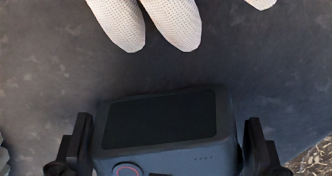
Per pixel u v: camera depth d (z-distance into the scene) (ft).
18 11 0.800
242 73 0.871
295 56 0.855
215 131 0.778
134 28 0.747
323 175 3.405
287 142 0.959
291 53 0.851
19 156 0.974
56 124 0.928
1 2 0.790
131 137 0.797
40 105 0.903
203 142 0.762
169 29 0.728
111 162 0.777
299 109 0.916
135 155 0.768
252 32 0.828
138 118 0.834
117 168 0.780
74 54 0.845
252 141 0.808
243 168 0.867
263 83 0.883
